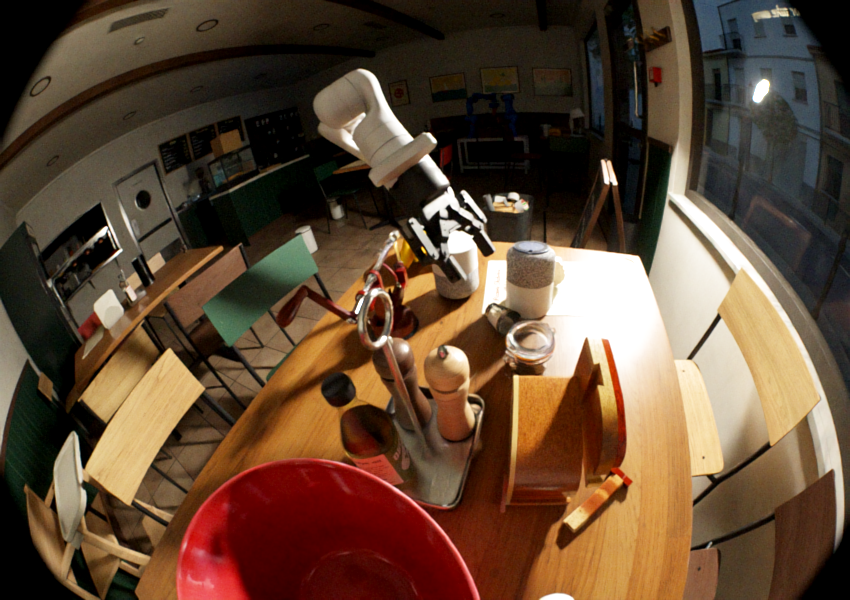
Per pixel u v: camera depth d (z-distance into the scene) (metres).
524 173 4.323
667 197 1.156
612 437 0.209
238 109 4.522
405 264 0.721
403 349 0.322
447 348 0.292
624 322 0.497
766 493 0.241
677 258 1.075
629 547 0.207
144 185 3.094
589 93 3.593
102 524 0.261
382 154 0.343
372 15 2.612
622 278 0.606
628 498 0.257
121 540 0.480
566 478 0.254
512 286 0.536
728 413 0.536
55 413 0.619
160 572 0.162
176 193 3.795
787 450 0.228
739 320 0.486
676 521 0.206
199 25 1.110
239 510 0.203
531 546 0.245
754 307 0.429
